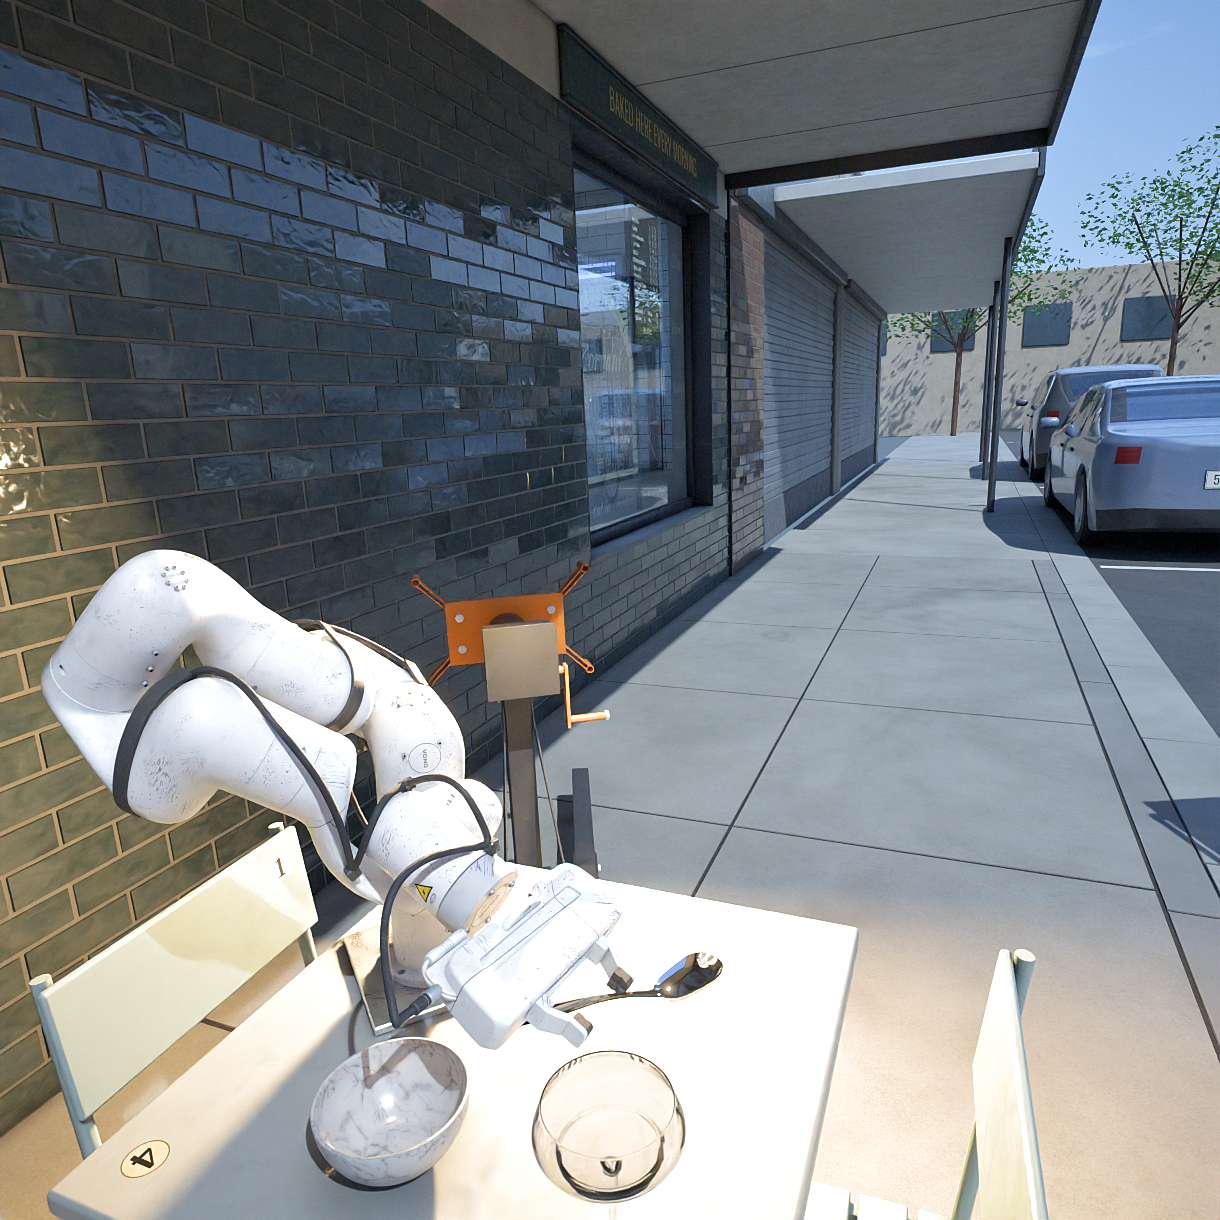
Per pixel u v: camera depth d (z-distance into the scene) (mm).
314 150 2319
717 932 1022
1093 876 2424
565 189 3734
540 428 3647
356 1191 700
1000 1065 757
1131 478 6599
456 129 2943
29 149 1629
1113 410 7198
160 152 1885
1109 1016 1884
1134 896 2323
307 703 831
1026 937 2167
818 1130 745
